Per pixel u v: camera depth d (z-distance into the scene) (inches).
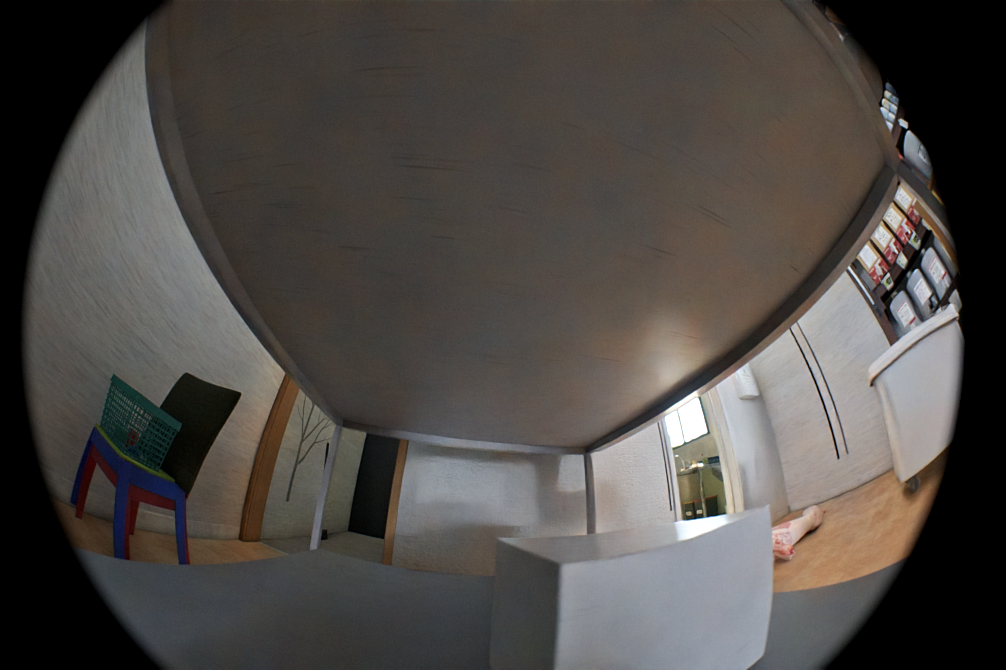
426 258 15.07
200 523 23.82
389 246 14.39
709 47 4.48
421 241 14.11
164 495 11.65
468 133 9.46
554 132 9.20
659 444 65.71
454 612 17.53
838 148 4.36
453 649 10.54
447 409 33.99
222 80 4.98
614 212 11.94
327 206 12.11
